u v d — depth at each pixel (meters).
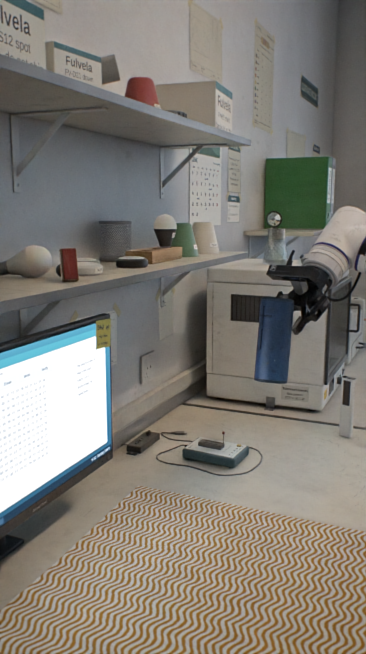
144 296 1.811
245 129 2.535
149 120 1.304
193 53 1.994
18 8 0.921
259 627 0.967
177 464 1.582
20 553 1.177
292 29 3.082
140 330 1.804
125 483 1.479
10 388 1.028
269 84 2.789
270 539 1.226
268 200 2.833
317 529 1.265
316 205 2.745
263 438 1.772
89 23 1.445
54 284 1.053
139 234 1.753
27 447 1.083
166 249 1.525
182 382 2.058
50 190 1.355
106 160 1.560
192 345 2.183
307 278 1.329
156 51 1.764
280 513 1.334
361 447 1.706
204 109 1.636
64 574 1.107
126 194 1.667
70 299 1.459
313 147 3.714
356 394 2.198
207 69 2.113
